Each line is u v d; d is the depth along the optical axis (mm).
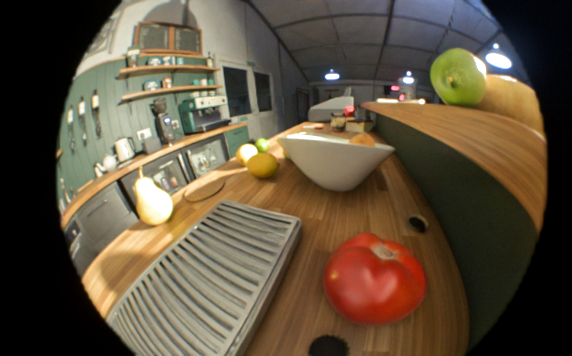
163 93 1010
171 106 1193
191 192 265
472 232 84
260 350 59
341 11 2097
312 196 247
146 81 764
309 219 198
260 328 77
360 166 170
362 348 56
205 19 1222
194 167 1113
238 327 63
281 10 2166
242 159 357
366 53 3572
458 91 73
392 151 167
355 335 67
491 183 68
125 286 64
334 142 145
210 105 1324
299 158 190
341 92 5638
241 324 66
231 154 1646
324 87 6019
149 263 110
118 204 515
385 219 181
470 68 53
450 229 125
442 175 163
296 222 164
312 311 92
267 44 2833
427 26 1668
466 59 52
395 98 5245
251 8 1941
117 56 404
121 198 543
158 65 788
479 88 55
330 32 2886
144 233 154
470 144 63
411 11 1472
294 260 141
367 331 68
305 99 4094
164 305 60
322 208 217
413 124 170
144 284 76
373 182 272
